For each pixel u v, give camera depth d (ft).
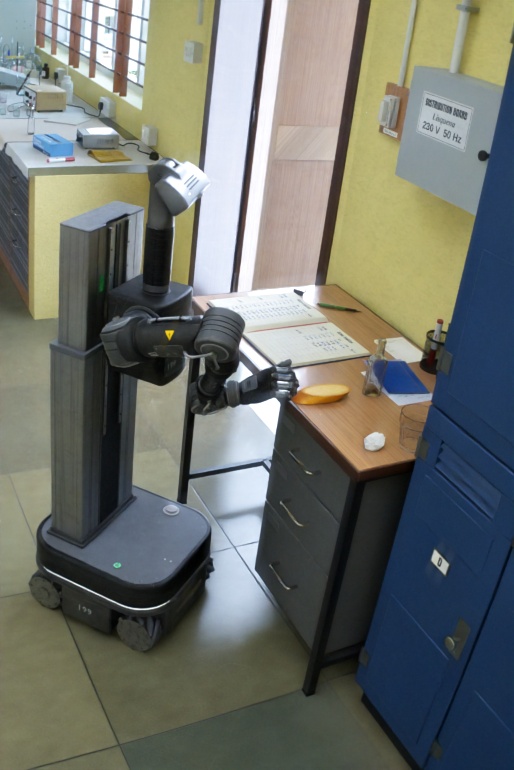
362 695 6.997
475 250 4.882
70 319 6.296
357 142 8.311
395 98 7.484
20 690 6.672
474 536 5.186
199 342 5.441
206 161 11.649
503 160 4.565
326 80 11.904
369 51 7.908
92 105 16.120
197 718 6.670
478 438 5.067
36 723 6.398
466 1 6.426
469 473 5.240
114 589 6.940
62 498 7.090
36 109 15.014
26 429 10.171
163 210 5.942
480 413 5.010
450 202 6.658
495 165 4.628
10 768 5.977
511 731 5.032
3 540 8.319
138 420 10.676
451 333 5.181
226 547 8.681
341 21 11.534
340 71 11.932
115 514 7.638
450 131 6.527
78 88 16.875
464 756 5.487
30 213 12.283
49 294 12.795
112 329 5.823
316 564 6.663
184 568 7.182
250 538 8.858
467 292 4.997
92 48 15.898
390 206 7.967
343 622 6.838
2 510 8.739
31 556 8.168
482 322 4.896
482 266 4.833
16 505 8.847
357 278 8.638
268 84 11.503
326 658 6.930
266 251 12.903
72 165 12.002
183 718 6.652
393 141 7.781
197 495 9.423
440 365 5.308
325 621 6.564
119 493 7.629
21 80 16.839
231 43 10.938
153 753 6.301
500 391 4.827
